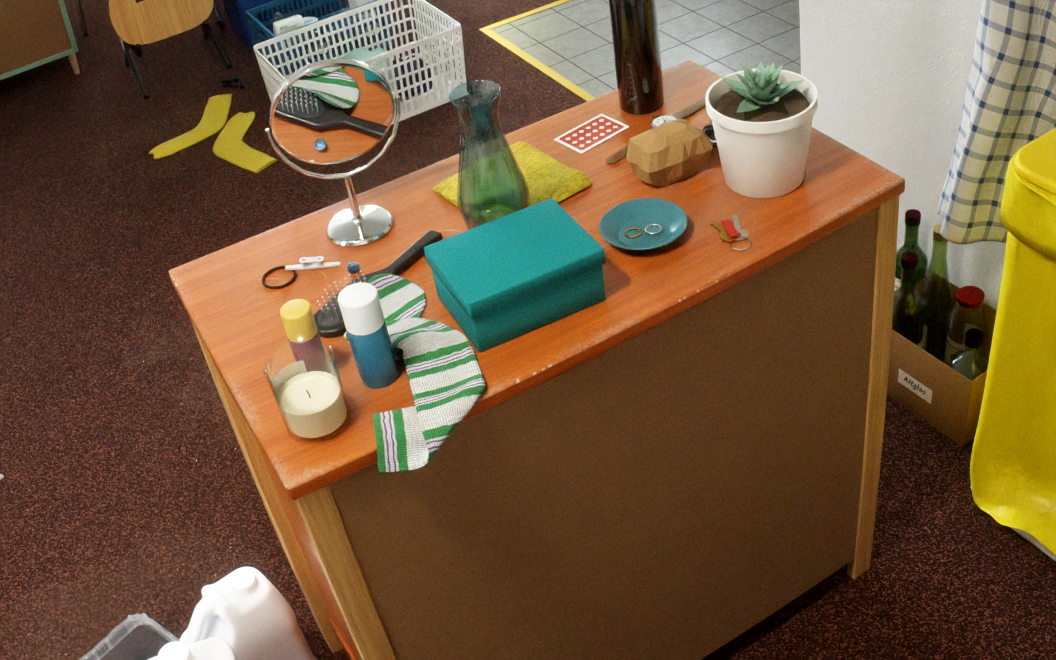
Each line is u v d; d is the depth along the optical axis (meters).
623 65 1.631
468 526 1.248
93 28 4.335
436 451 1.129
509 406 1.213
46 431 2.305
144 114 3.619
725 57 3.527
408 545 1.208
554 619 1.399
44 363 2.519
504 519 1.275
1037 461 1.731
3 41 3.756
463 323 1.261
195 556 1.977
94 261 2.889
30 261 2.912
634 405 1.323
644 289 1.310
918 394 2.098
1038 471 1.742
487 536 1.271
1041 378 1.669
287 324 1.171
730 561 1.568
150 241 2.952
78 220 3.079
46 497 2.123
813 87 1.431
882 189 1.428
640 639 1.524
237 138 3.390
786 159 1.409
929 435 2.072
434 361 1.230
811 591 1.793
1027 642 1.620
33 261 2.911
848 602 1.760
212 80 3.784
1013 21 1.793
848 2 2.257
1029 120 1.892
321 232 1.480
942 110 2.121
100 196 3.185
